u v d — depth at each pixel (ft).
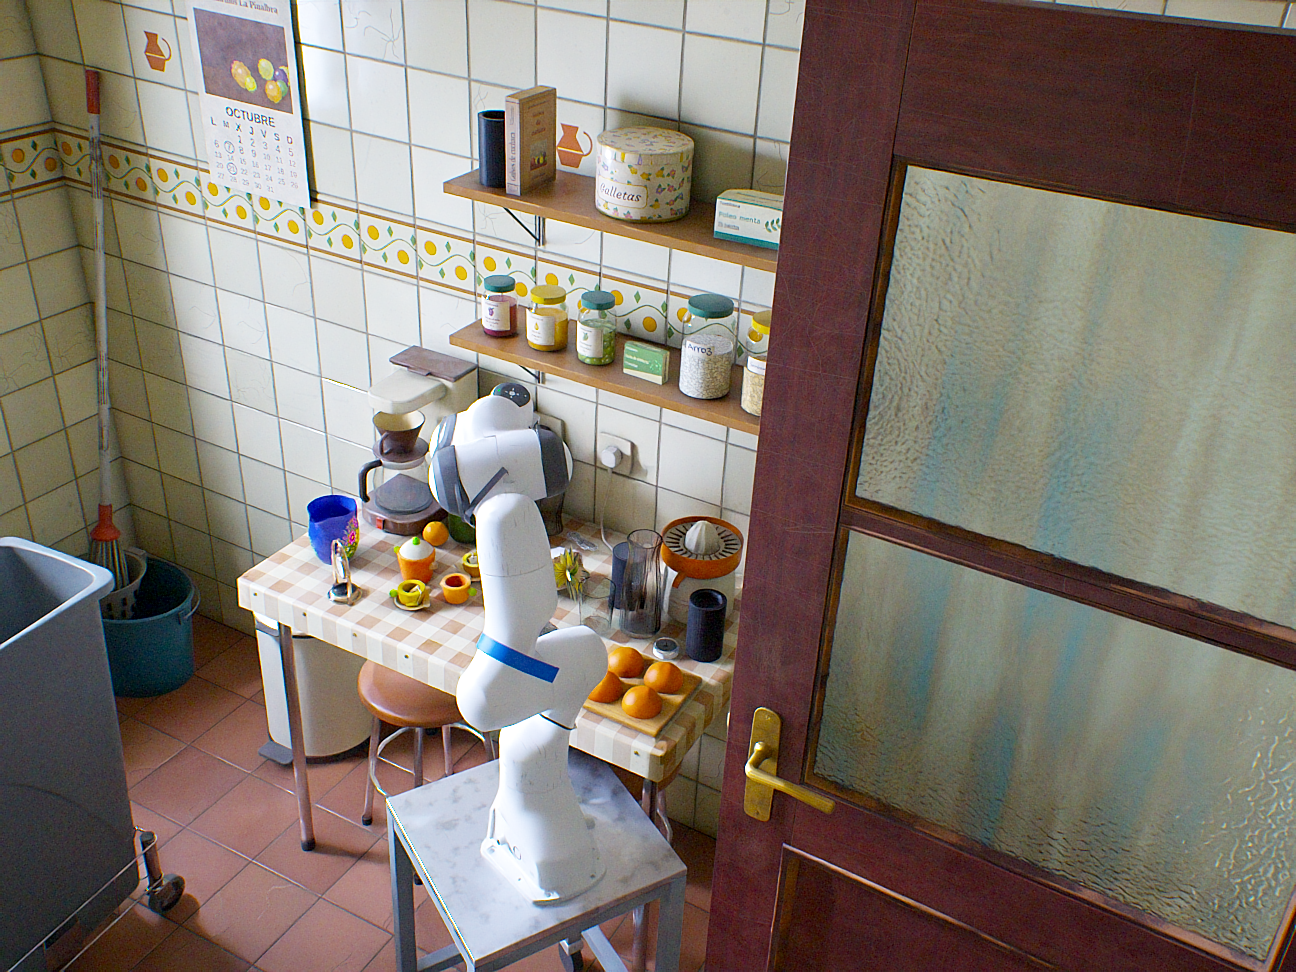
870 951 6.104
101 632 7.734
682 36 7.185
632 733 7.210
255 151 9.080
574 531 8.983
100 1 9.232
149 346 10.664
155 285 10.291
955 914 5.692
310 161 8.926
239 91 8.912
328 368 9.745
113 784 8.204
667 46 7.252
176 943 8.886
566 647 6.500
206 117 9.167
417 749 8.918
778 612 5.439
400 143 8.477
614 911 6.788
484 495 6.259
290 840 9.700
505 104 7.238
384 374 9.480
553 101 7.481
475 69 7.943
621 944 9.023
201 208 9.654
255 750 10.504
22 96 9.760
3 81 9.601
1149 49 3.839
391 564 8.522
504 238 8.395
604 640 7.928
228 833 9.737
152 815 9.864
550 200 7.424
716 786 9.653
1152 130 3.926
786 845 6.017
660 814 9.170
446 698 8.837
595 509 9.040
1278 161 3.805
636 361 7.681
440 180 8.445
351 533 8.366
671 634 8.015
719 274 7.718
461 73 8.004
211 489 11.108
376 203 8.798
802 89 4.395
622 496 8.864
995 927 5.611
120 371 10.994
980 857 5.503
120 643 10.646
